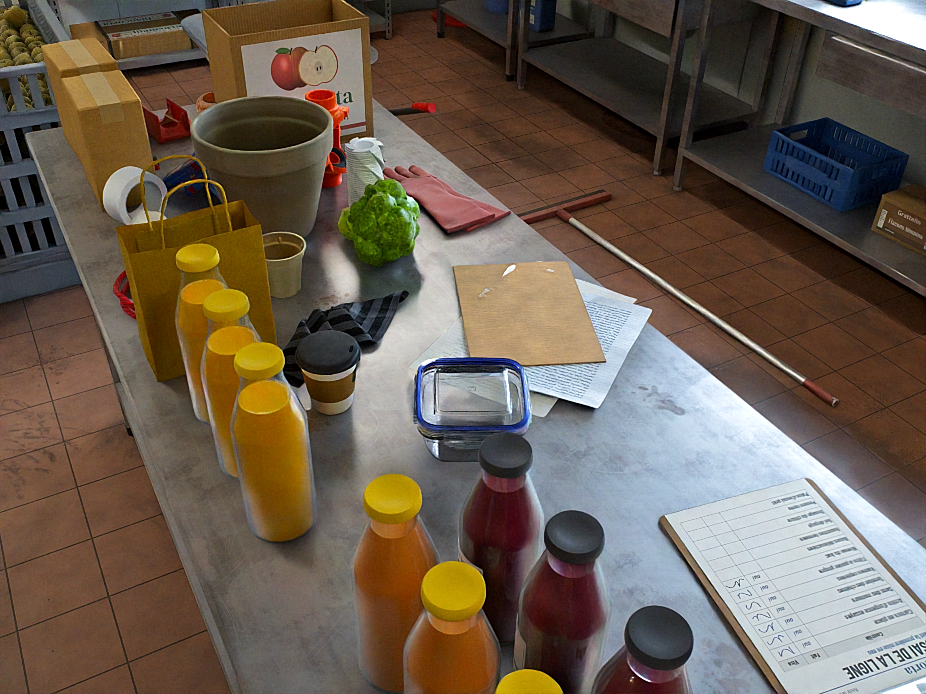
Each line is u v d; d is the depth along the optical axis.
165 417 1.261
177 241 1.296
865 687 0.938
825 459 2.513
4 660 1.954
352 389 1.263
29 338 2.891
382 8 5.687
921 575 1.063
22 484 2.375
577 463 1.204
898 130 3.495
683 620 0.699
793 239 3.508
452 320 1.465
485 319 1.463
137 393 1.302
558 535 0.766
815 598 1.028
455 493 1.155
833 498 1.161
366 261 1.557
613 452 1.222
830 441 2.574
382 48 5.206
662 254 3.396
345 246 1.648
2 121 2.728
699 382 1.348
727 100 4.133
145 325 1.260
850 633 0.991
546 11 4.816
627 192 3.802
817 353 2.912
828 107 3.754
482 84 4.777
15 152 2.802
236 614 1.000
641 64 4.498
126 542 2.224
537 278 1.565
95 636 2.007
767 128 3.881
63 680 1.918
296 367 1.348
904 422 2.647
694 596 1.032
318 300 1.504
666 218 3.624
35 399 2.651
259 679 0.936
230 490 1.151
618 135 4.277
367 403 1.294
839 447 2.554
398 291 1.531
